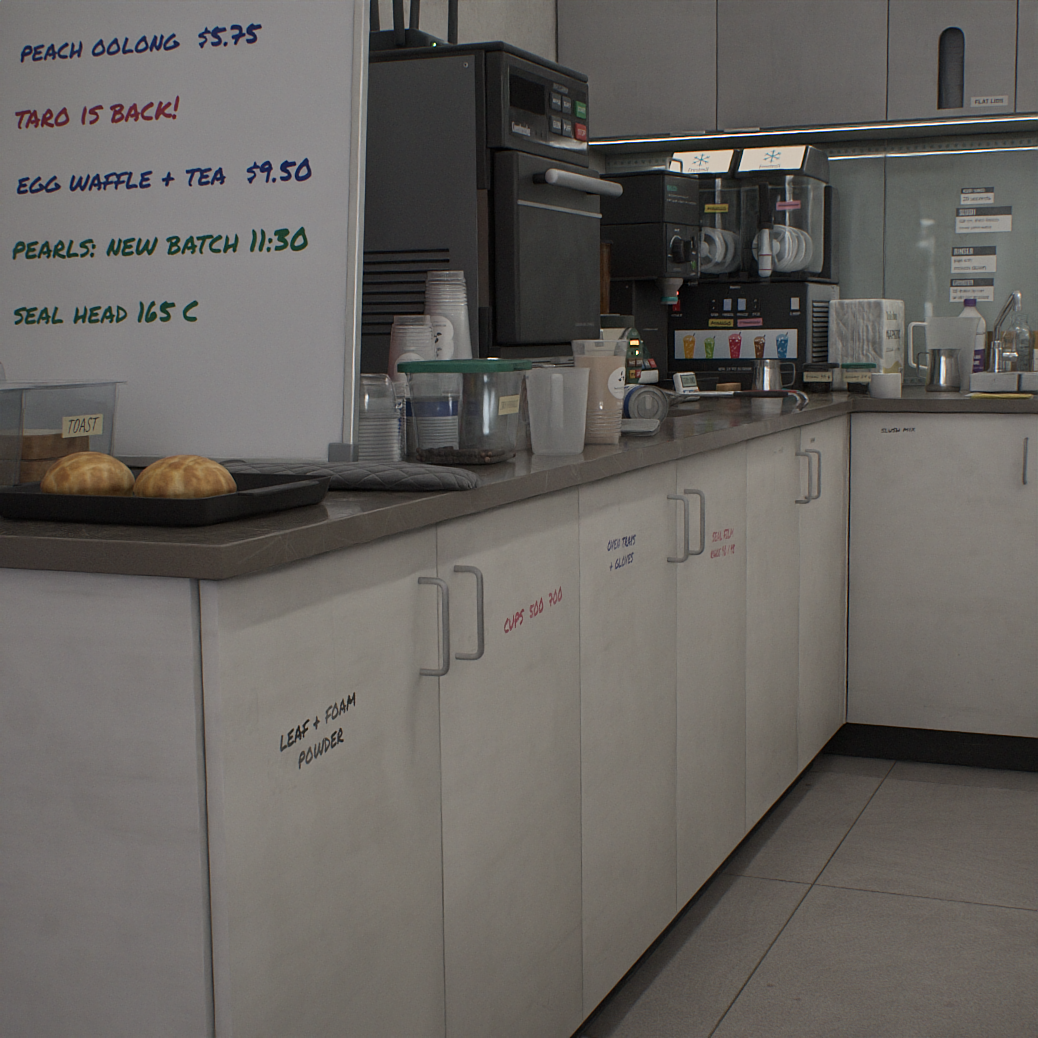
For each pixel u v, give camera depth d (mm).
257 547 1440
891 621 4017
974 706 3964
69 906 1506
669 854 2714
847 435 4005
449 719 1879
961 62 4284
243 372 2131
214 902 1457
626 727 2480
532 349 2831
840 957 2840
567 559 2219
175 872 1456
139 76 2185
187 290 2159
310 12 2098
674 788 2728
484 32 4190
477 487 1857
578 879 2304
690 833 2827
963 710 3975
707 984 2730
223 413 2141
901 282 4768
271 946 1525
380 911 1732
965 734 4049
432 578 1783
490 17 4222
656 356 4265
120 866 1478
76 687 1474
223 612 1429
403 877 1781
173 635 1428
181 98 2163
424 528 1800
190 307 2158
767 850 3423
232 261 2136
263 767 1500
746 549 3122
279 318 2113
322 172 2092
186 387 2160
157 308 2175
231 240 2137
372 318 2780
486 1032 2012
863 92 4340
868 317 4389
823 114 4386
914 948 2877
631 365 3713
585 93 2992
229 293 2138
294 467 1881
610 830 2427
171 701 1436
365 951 1703
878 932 2954
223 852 1447
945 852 3396
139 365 2184
